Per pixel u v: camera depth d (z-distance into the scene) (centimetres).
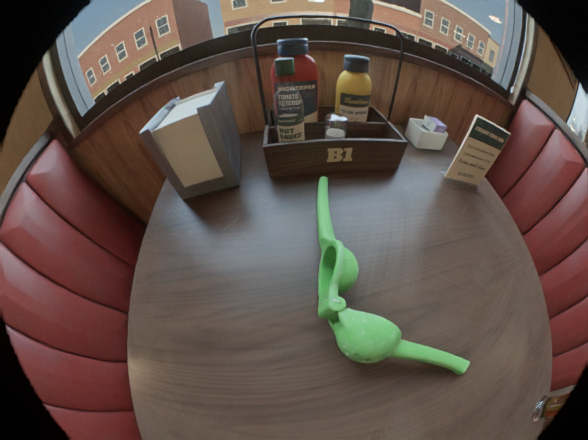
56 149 16.1
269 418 12.6
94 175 36.4
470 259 20.8
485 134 19.2
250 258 22.6
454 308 17.5
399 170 30.8
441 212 25.5
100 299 32.3
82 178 29.5
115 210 44.9
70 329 16.7
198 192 27.8
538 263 29.8
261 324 18.4
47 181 14.8
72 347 14.9
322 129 31.0
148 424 9.1
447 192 27.9
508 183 43.4
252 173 31.2
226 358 16.2
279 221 25.4
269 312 19.1
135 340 15.9
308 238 23.9
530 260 18.7
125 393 24.1
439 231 23.6
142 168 42.9
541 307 13.1
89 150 28.7
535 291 15.2
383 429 10.9
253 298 19.9
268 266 22.0
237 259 22.6
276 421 12.4
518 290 16.5
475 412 8.6
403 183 28.9
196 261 22.5
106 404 14.6
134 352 14.9
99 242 36.9
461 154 24.3
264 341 17.4
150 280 20.9
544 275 26.6
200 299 19.8
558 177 18.1
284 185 29.1
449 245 22.3
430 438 8.6
